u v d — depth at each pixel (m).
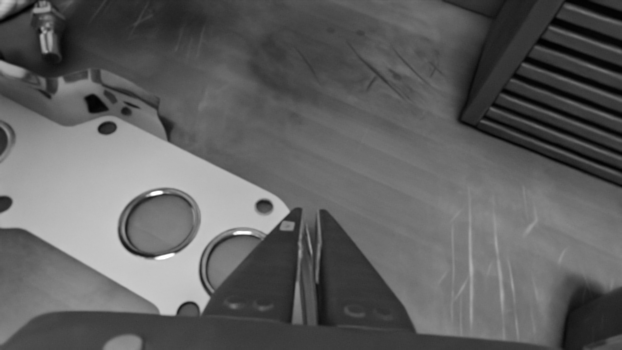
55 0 0.294
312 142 0.247
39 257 0.191
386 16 0.326
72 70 0.258
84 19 0.286
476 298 0.203
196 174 0.221
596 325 0.174
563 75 0.215
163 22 0.293
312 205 0.222
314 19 0.314
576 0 0.188
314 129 0.252
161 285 0.186
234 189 0.218
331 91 0.273
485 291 0.205
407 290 0.201
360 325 0.082
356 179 0.235
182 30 0.291
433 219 0.225
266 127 0.249
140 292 0.183
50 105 0.221
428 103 0.276
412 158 0.248
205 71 0.270
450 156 0.252
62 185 0.209
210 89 0.262
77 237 0.194
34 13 0.254
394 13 0.330
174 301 0.182
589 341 0.174
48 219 0.198
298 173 0.233
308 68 0.283
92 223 0.199
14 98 0.234
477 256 0.216
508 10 0.260
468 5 0.339
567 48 0.207
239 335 0.067
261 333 0.068
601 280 0.216
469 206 0.233
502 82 0.230
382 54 0.300
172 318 0.071
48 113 0.228
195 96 0.257
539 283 0.211
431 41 0.315
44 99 0.218
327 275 0.109
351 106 0.267
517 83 0.226
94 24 0.284
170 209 0.212
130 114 0.229
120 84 0.212
